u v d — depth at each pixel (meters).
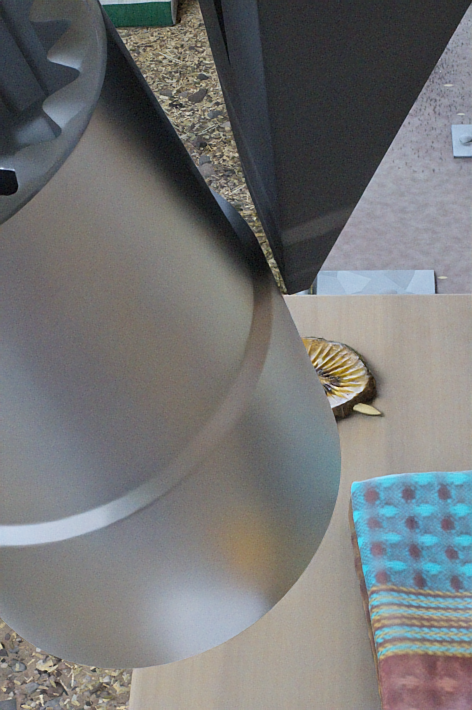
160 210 0.102
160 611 0.121
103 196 0.097
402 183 0.813
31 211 0.093
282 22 0.091
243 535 0.119
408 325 0.554
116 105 0.097
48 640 0.127
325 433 0.128
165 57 2.403
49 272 0.096
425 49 0.098
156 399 0.107
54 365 0.101
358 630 0.463
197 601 0.121
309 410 0.124
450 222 0.789
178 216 0.104
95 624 0.121
